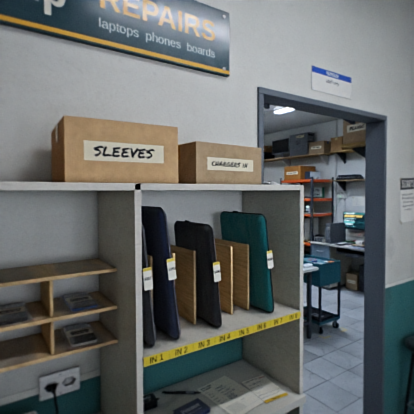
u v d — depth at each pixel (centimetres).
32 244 101.0
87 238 110.0
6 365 83.2
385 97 208.7
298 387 121.9
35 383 102.3
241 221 122.1
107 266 99.2
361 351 342.0
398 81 217.0
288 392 123.0
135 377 86.8
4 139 96.4
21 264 99.5
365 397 220.9
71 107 106.4
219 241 134.1
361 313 448.5
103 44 109.7
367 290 218.2
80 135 80.7
